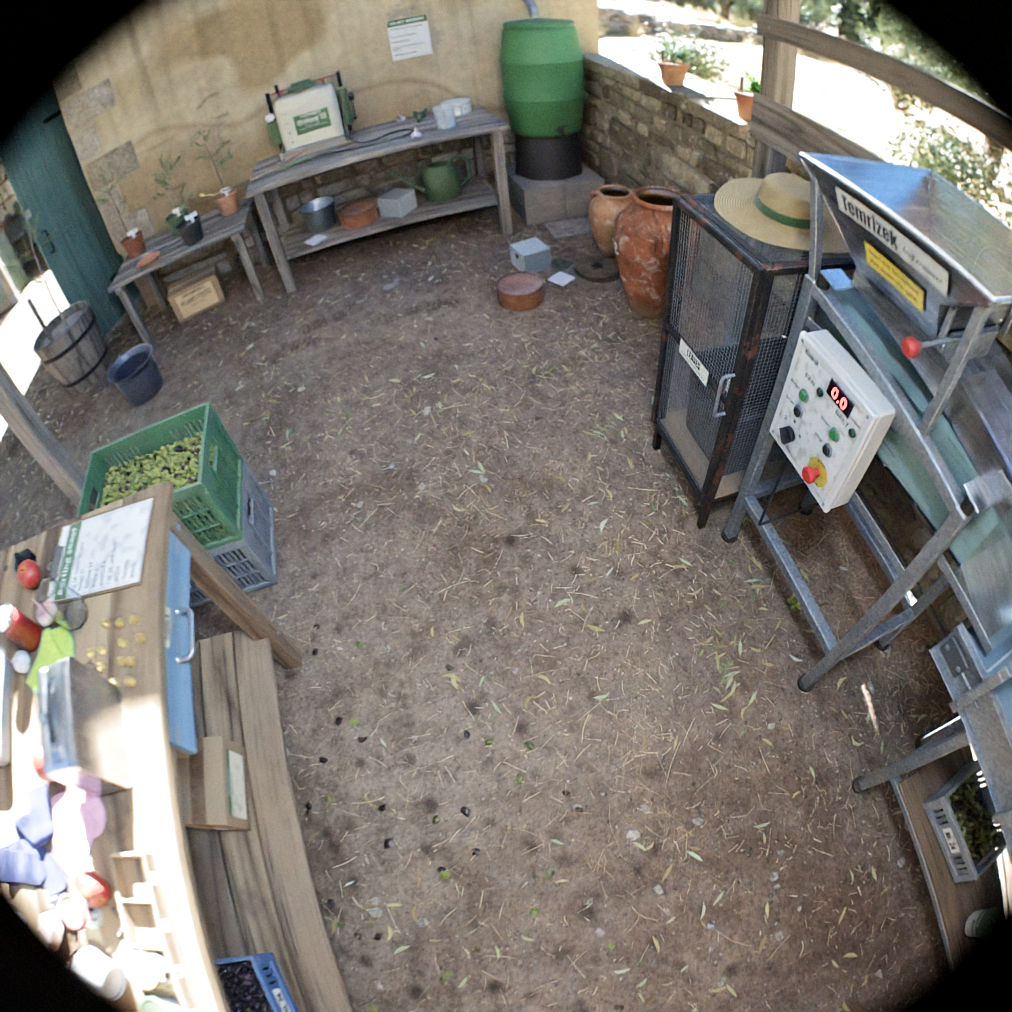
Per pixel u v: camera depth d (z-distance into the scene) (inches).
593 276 110.38
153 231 112.93
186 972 21.03
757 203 47.63
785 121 52.36
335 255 128.57
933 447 34.15
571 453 85.21
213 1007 19.77
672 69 79.77
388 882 53.01
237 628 72.51
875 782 49.03
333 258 127.71
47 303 154.68
